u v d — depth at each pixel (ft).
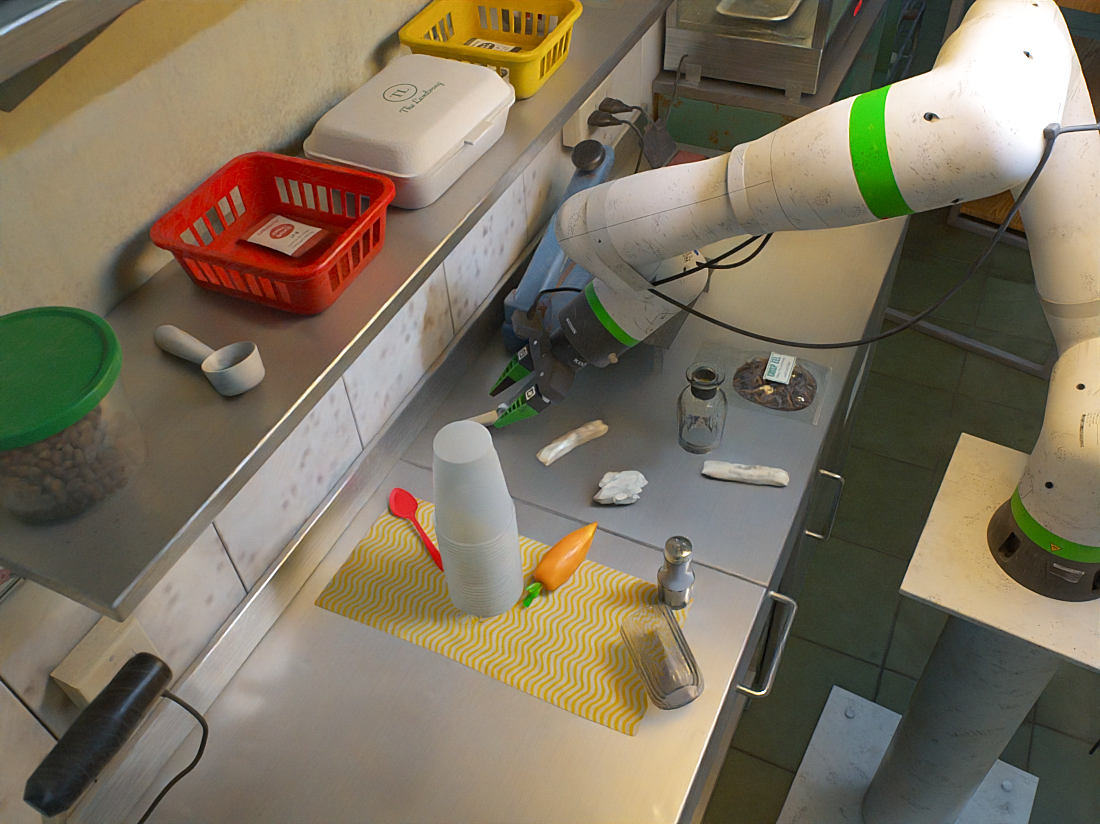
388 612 3.853
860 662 6.668
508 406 4.599
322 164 2.774
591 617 3.783
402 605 3.873
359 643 3.765
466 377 4.796
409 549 4.067
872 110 2.900
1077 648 3.558
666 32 6.054
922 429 8.146
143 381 2.456
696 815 5.453
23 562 2.070
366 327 2.562
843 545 7.362
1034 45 2.810
